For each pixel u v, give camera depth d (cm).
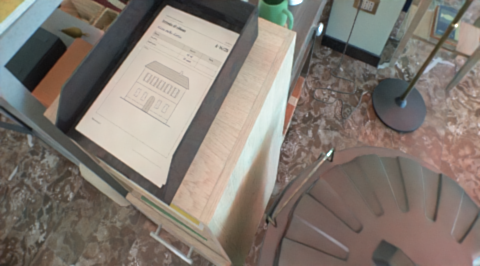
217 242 54.5
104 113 50.5
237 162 46.2
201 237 79.7
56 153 140.1
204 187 44.6
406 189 49.8
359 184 51.6
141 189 65.0
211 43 56.0
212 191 44.4
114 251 119.1
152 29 58.5
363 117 139.4
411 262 40.0
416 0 139.1
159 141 47.6
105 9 152.2
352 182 51.9
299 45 76.5
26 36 47.2
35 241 122.4
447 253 43.7
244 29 49.1
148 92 51.9
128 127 49.0
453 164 127.1
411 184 50.4
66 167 136.6
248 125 48.7
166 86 52.2
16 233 124.3
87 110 51.5
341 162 60.0
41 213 127.6
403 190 50.0
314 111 142.2
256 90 51.6
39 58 84.0
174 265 115.7
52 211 127.7
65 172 135.5
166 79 52.9
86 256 118.8
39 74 85.1
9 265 118.6
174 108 50.1
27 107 51.1
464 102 139.9
